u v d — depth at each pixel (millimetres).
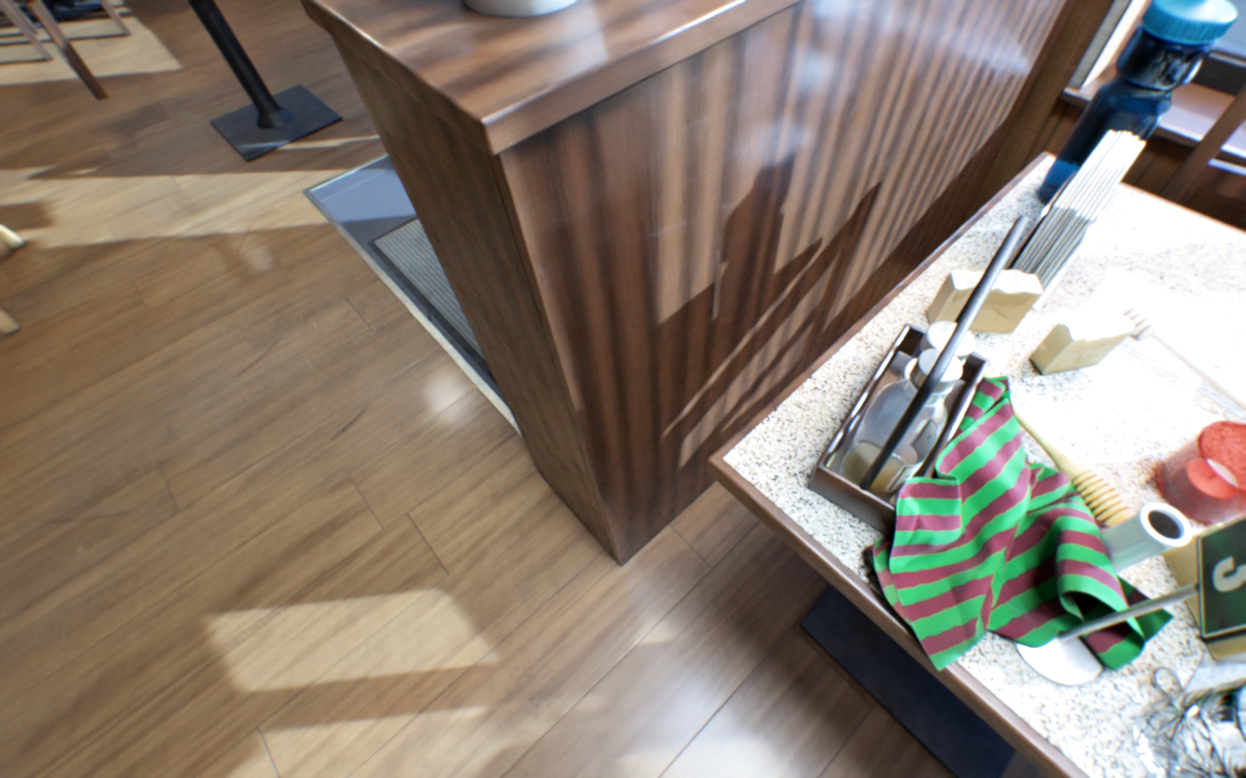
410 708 1077
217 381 1550
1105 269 660
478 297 720
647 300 648
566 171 451
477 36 434
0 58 2751
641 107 465
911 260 1334
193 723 1076
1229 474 487
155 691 1110
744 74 528
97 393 1542
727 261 722
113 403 1520
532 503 1308
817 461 484
